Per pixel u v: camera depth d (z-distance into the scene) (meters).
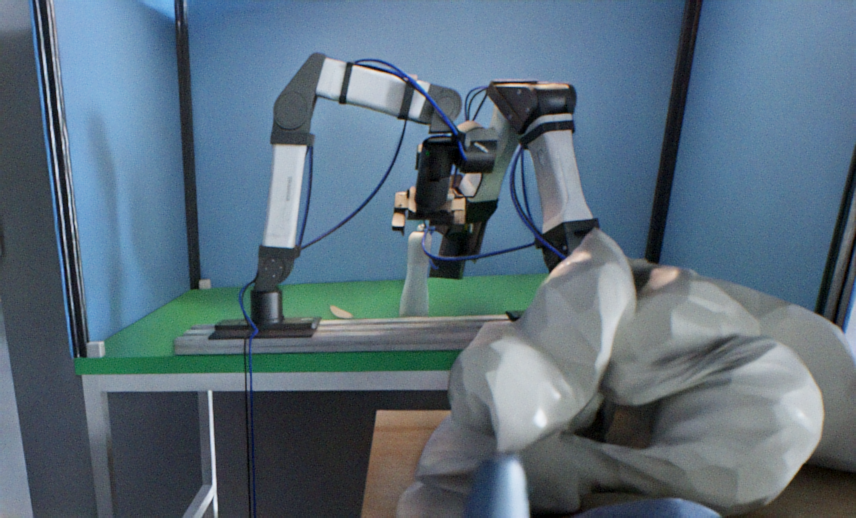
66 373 2.805
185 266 2.401
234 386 1.536
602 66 1.983
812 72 1.341
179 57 2.216
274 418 2.649
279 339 1.478
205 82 2.250
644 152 2.029
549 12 1.970
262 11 2.142
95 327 1.707
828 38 1.294
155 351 1.595
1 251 2.609
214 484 2.703
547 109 1.350
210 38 2.202
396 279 2.314
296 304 2.023
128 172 1.870
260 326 1.525
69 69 1.520
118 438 2.847
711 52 1.793
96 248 1.694
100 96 1.679
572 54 1.991
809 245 1.326
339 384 1.477
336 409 2.576
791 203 1.394
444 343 1.400
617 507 0.358
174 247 2.276
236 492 2.796
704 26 1.843
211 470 2.669
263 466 2.728
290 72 2.180
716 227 1.722
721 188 1.704
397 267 2.300
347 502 2.691
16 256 2.686
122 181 1.832
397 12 2.058
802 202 1.356
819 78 1.317
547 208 1.380
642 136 2.017
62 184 1.466
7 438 2.859
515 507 0.160
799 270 1.356
